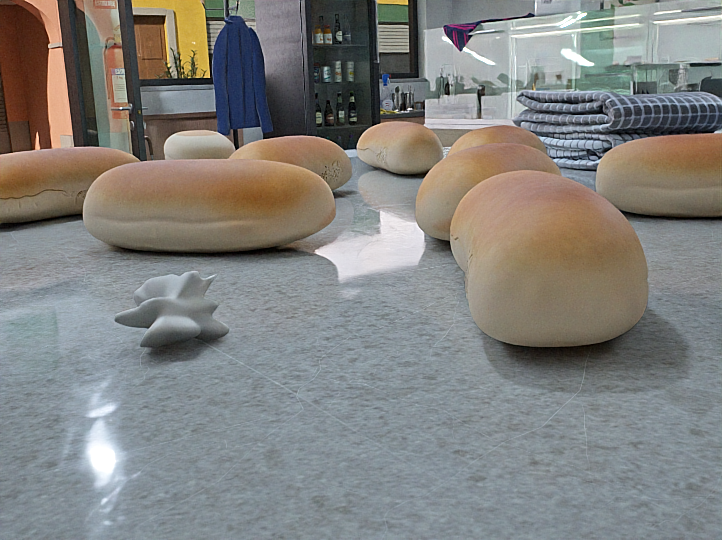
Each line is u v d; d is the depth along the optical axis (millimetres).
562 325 242
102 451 201
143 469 191
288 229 429
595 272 240
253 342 284
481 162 424
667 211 492
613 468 182
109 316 326
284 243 440
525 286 240
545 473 181
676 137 498
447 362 256
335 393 234
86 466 193
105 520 168
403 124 809
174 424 216
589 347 265
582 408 216
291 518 166
